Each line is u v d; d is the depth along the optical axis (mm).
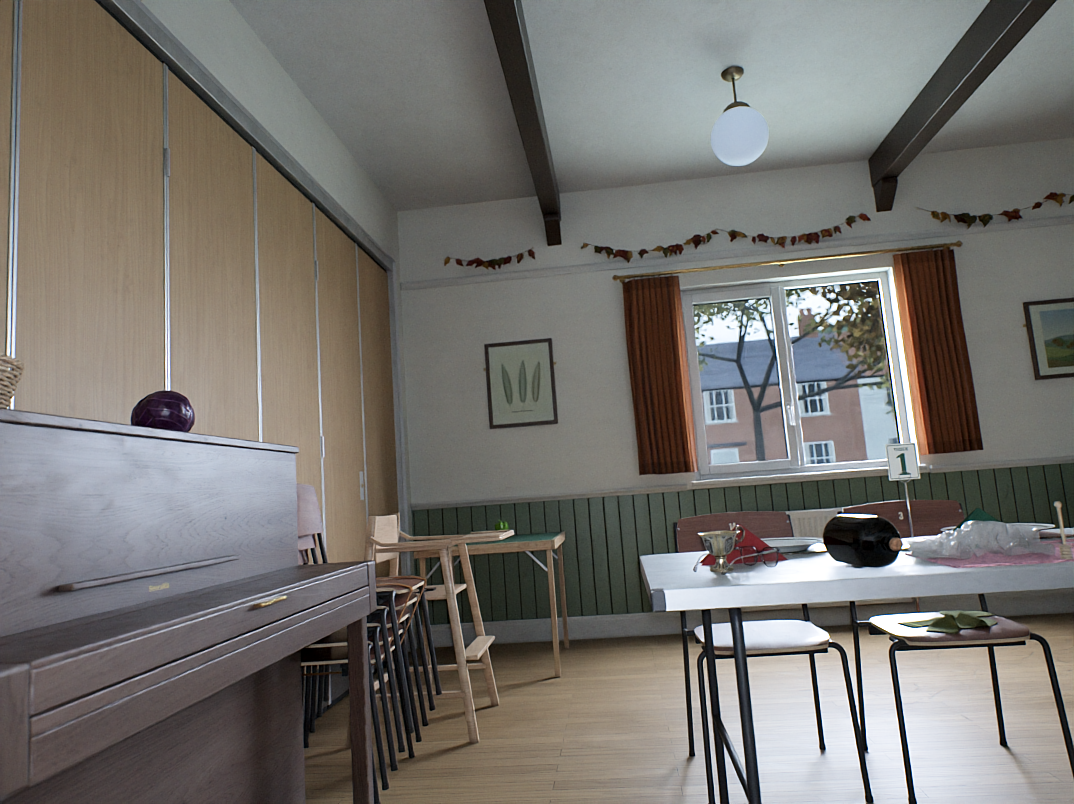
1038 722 2662
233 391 2847
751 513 2696
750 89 3958
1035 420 4653
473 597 3402
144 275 2352
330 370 3865
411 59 3470
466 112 3982
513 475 4945
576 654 4318
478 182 4875
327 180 3924
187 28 2647
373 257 4782
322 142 3898
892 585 1404
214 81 2845
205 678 1345
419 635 2815
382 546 3056
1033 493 4595
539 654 4390
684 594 1441
